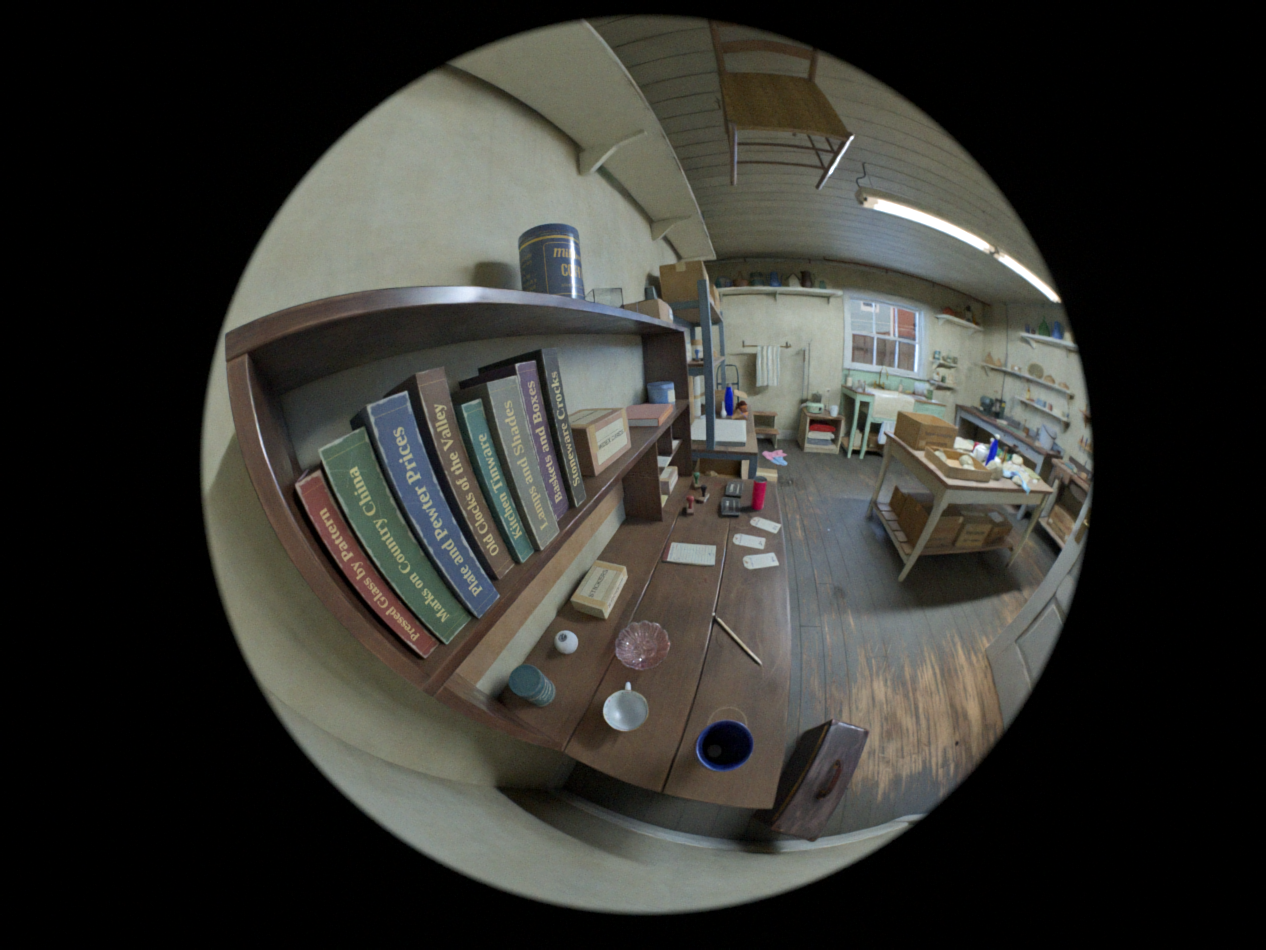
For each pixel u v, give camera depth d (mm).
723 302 3077
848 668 775
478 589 212
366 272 145
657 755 279
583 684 428
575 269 363
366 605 122
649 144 424
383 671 172
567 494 394
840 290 2367
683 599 635
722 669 437
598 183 570
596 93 180
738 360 3377
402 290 111
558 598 626
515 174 294
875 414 2434
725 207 1416
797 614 1168
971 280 868
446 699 138
